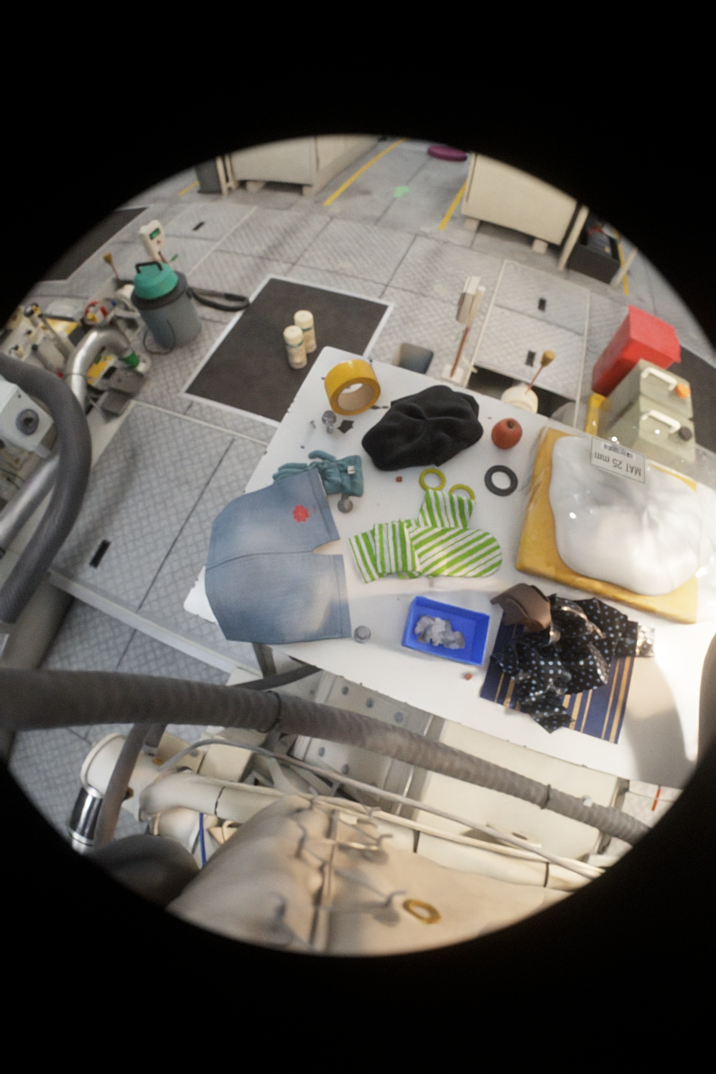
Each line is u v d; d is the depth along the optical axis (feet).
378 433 2.385
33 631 4.887
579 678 1.941
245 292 6.679
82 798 2.065
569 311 6.653
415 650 2.071
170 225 7.655
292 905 0.552
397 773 2.001
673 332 4.815
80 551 4.972
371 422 2.563
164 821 1.960
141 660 5.191
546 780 1.854
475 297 4.563
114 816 1.672
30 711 0.747
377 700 2.324
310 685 3.838
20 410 3.354
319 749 2.408
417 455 2.365
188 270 6.962
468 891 0.870
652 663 2.038
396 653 2.065
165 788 1.816
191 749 1.804
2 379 3.285
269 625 1.980
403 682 2.015
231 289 6.717
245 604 2.022
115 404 5.802
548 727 1.856
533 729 1.932
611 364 5.335
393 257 7.065
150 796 1.889
